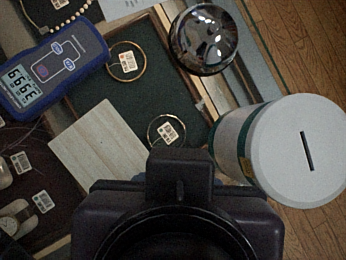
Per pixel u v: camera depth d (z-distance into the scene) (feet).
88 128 0.948
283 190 0.811
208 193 0.485
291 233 4.538
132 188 0.571
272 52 4.502
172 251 0.339
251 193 0.573
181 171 0.482
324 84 4.605
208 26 1.123
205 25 1.124
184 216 0.410
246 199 0.529
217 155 1.145
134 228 0.412
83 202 0.487
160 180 0.483
